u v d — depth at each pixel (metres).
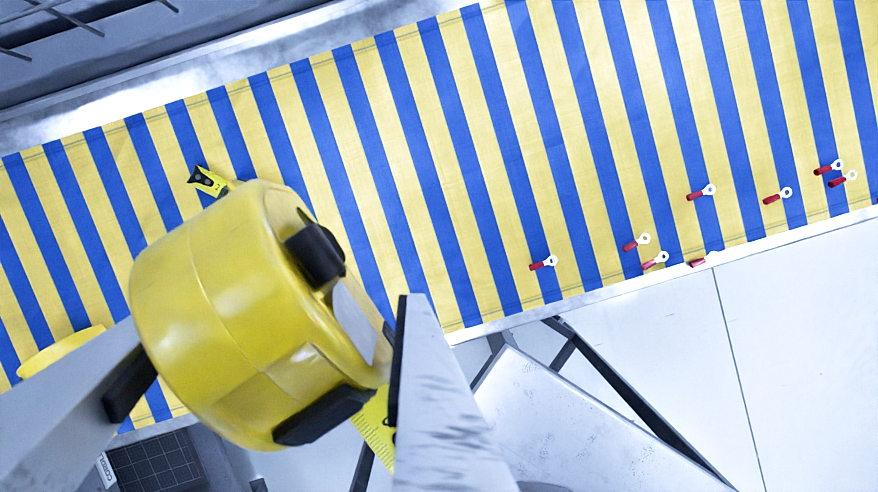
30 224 0.352
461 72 0.340
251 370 0.072
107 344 0.078
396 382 0.076
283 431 0.078
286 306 0.071
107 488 0.907
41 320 0.361
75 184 0.348
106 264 0.356
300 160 0.347
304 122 0.344
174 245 0.078
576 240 0.356
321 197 0.350
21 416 0.062
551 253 0.357
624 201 0.352
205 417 0.072
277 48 0.338
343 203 0.351
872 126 0.346
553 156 0.348
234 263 0.072
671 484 0.549
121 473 1.294
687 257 0.358
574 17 0.335
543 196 0.351
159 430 0.374
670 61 0.340
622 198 0.352
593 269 0.358
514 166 0.348
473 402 0.069
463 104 0.343
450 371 0.076
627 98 0.343
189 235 0.078
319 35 0.337
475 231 0.354
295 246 0.071
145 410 0.371
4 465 0.055
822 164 0.350
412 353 0.080
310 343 0.073
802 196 0.352
